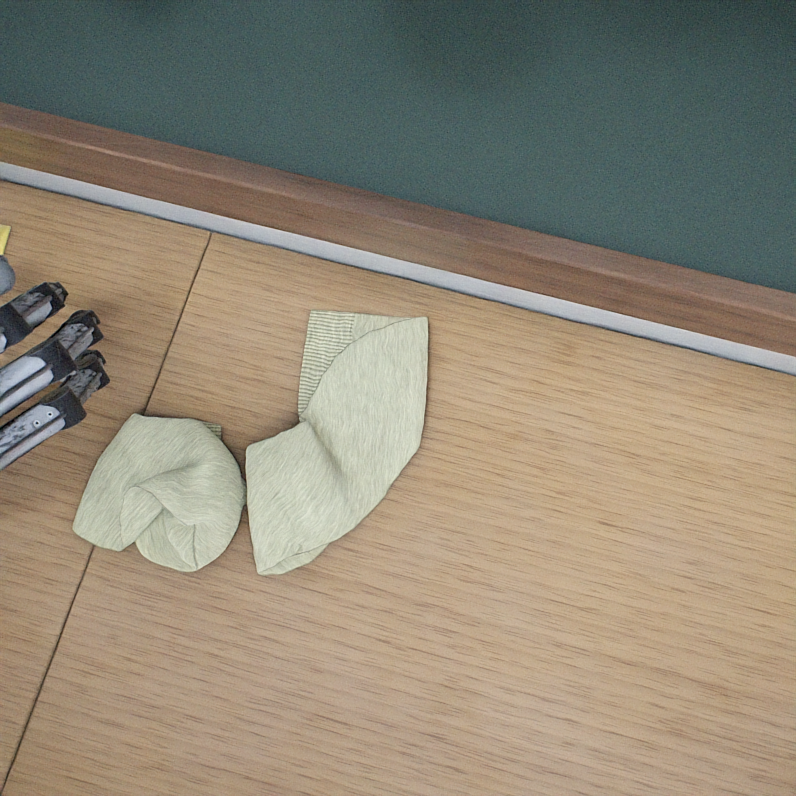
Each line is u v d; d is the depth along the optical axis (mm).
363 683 393
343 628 401
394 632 400
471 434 431
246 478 409
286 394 436
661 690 394
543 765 384
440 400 437
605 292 337
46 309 325
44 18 268
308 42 243
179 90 290
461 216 325
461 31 221
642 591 408
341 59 247
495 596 406
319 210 332
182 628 399
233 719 387
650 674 396
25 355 310
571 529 417
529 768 383
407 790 379
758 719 391
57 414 316
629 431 433
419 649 398
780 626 404
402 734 387
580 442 431
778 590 410
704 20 194
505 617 403
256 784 379
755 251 293
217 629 400
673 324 350
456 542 414
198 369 440
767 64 203
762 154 238
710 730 389
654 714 391
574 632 402
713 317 332
